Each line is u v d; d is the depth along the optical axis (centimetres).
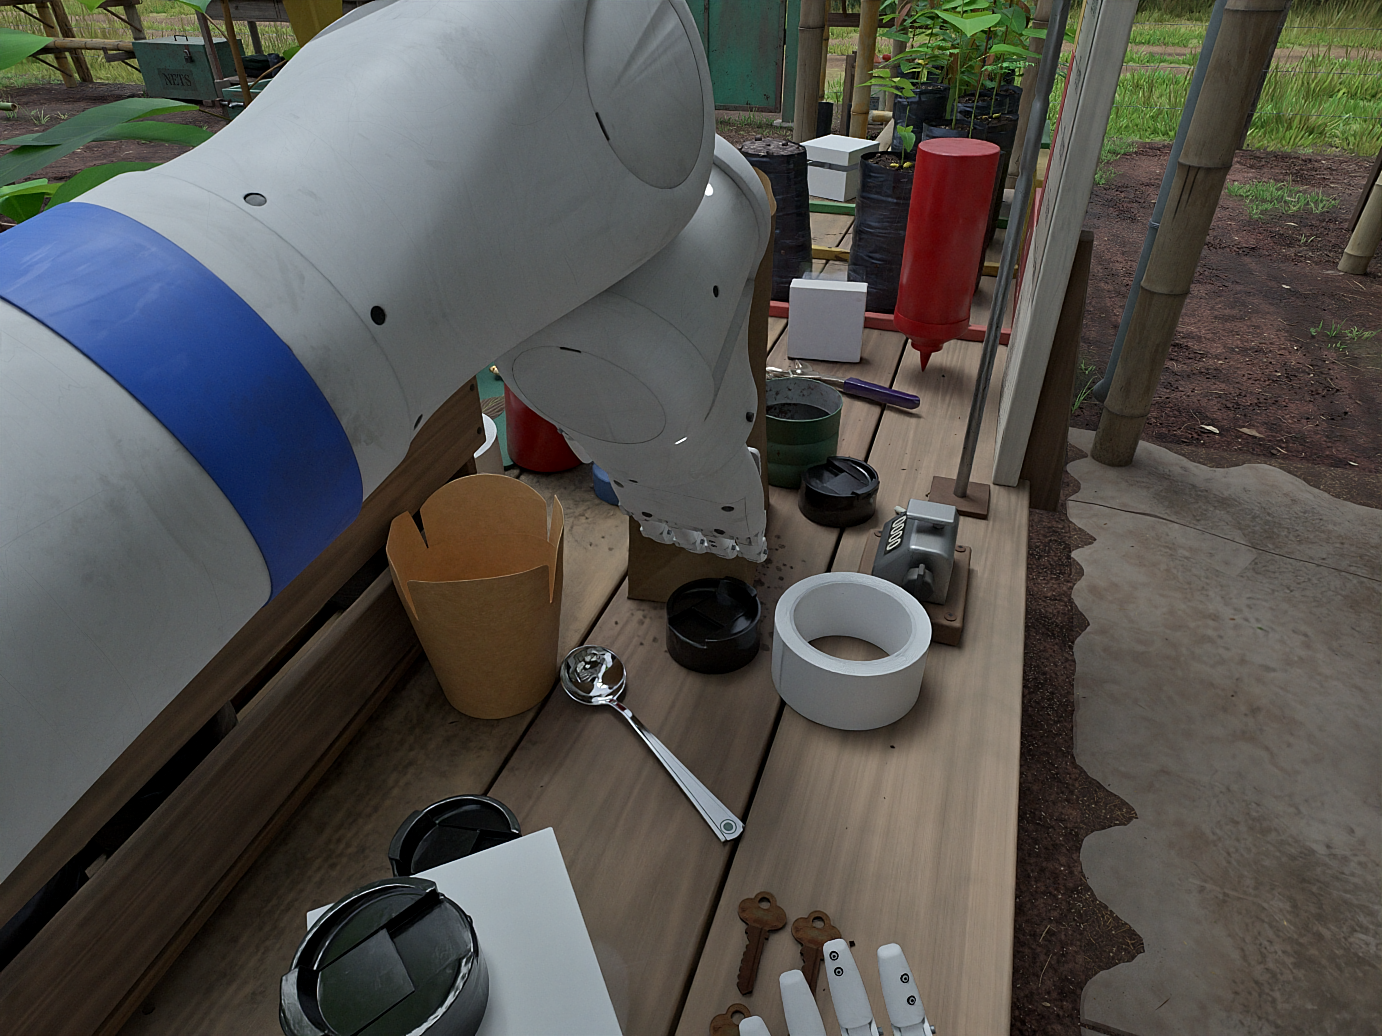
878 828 48.8
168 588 14.2
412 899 33.2
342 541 48.5
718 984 41.7
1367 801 144.3
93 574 13.2
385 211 17.6
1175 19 1197.7
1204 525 209.8
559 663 59.8
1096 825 141.4
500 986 33.3
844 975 33.8
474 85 18.7
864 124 287.9
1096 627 180.4
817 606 59.7
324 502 16.9
